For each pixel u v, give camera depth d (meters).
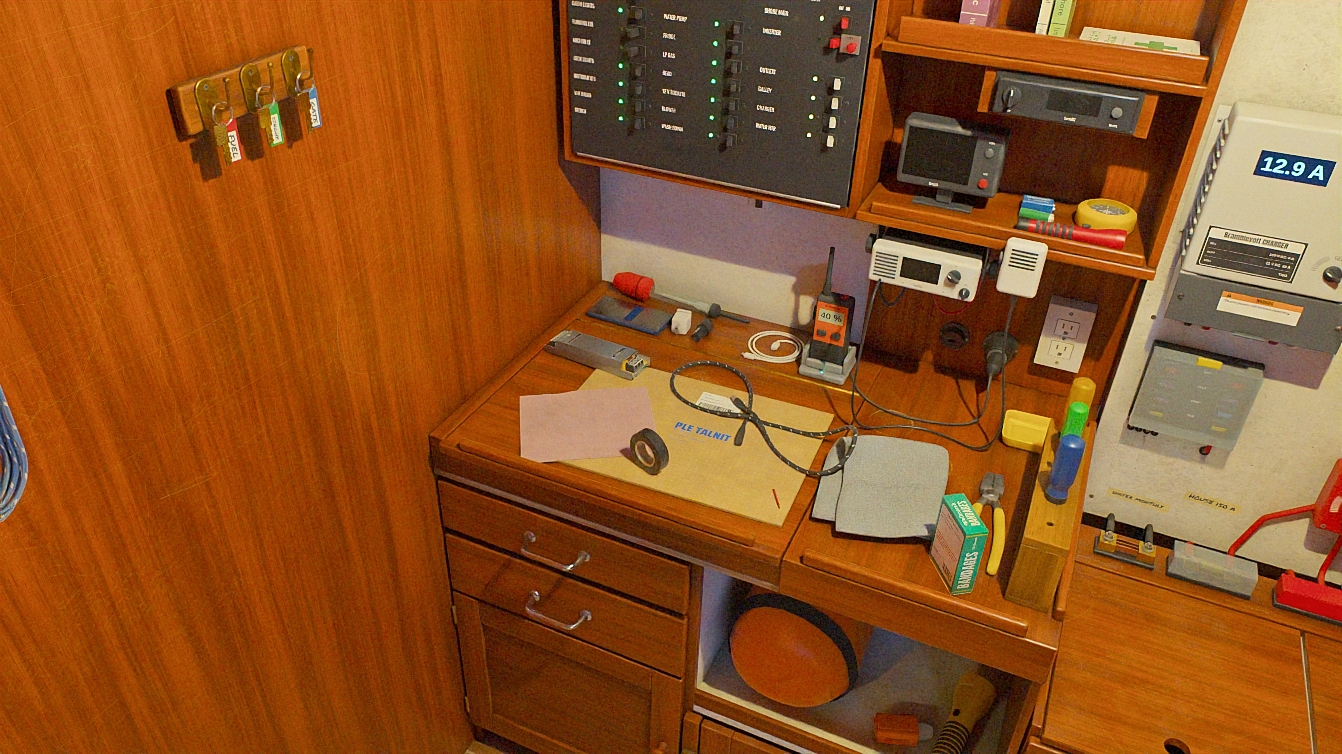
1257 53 1.271
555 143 1.701
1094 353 1.638
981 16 1.321
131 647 1.117
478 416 1.607
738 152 1.544
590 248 1.930
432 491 1.623
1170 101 1.402
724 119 1.523
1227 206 1.308
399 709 1.707
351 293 1.309
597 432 1.570
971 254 1.456
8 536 0.941
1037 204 1.483
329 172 1.213
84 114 0.903
